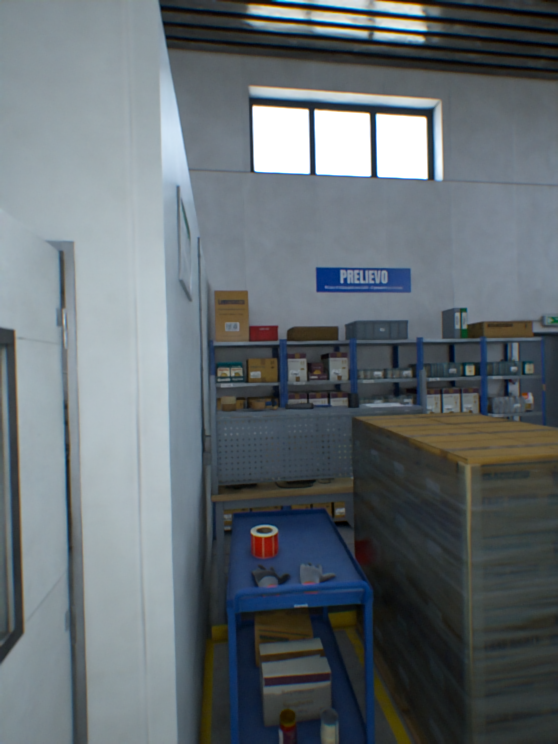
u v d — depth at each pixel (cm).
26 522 80.4
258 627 200.1
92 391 102.8
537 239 504.1
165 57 117.3
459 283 490.3
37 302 87.6
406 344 457.3
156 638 105.4
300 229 463.0
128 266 103.8
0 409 79.4
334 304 469.1
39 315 88.4
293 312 462.6
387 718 188.2
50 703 89.1
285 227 460.7
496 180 496.0
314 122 483.9
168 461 105.5
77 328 102.2
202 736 181.1
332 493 263.2
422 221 483.2
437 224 485.8
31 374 84.0
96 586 103.2
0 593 76.2
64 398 429.6
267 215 457.7
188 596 145.3
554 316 501.7
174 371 120.2
